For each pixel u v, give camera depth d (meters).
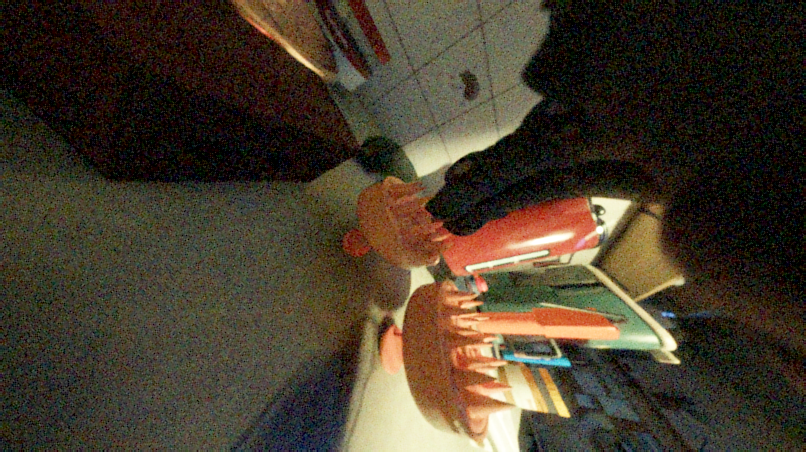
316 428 0.063
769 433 1.172
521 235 0.200
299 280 0.081
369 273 0.128
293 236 0.087
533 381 0.327
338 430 0.069
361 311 0.106
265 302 0.066
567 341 1.946
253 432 0.051
